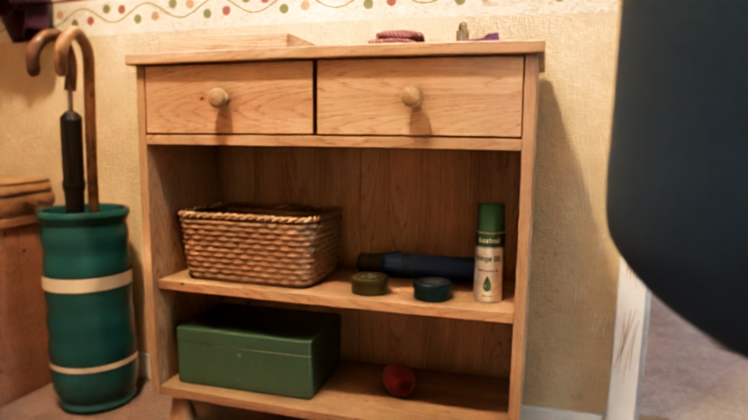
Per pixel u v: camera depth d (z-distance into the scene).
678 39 0.308
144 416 1.304
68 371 1.266
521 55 0.891
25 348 1.378
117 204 1.394
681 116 0.317
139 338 1.512
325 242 1.142
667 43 0.319
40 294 1.417
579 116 1.142
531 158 0.899
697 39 0.294
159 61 1.034
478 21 1.169
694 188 0.317
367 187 1.249
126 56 1.052
